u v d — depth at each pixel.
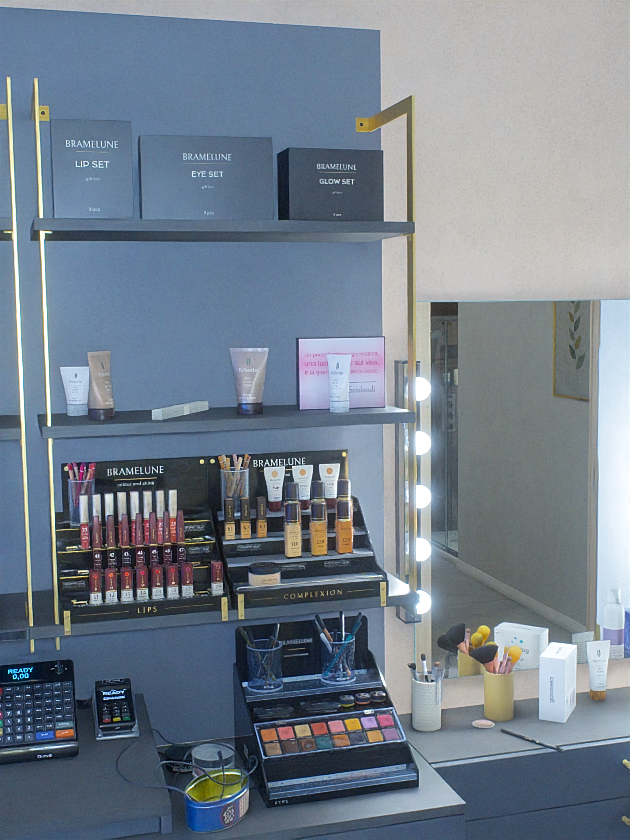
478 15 2.449
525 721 2.501
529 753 2.327
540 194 2.532
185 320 2.312
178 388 2.322
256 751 2.153
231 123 2.299
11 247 2.201
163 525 2.153
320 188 2.165
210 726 2.414
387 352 2.466
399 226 2.130
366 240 2.342
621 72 2.560
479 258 2.506
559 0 2.499
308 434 2.412
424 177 2.450
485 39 2.459
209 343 2.331
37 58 2.180
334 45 2.344
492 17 2.458
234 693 2.348
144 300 2.284
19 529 2.258
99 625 2.042
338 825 2.020
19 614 2.101
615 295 2.612
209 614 2.099
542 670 2.498
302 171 2.152
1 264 2.198
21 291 2.214
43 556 2.277
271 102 2.318
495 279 2.522
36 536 2.269
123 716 2.192
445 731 2.448
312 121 2.347
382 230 2.121
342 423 2.136
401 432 2.443
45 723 2.119
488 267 2.514
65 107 2.204
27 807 1.955
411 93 2.423
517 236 2.527
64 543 2.196
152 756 2.124
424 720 2.444
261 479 2.371
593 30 2.530
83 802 1.975
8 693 2.156
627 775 2.395
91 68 2.210
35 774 2.053
